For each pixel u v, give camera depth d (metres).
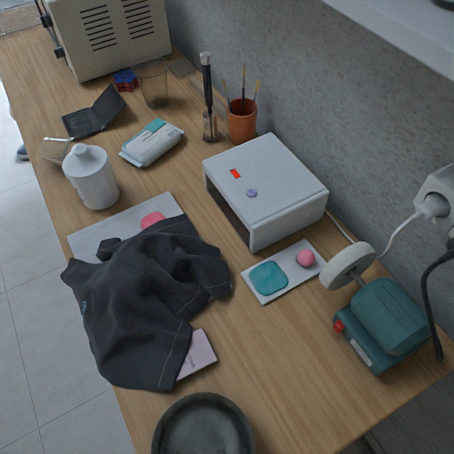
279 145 0.766
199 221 0.774
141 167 0.872
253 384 0.586
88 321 0.654
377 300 0.534
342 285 0.634
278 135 0.893
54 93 1.055
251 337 0.629
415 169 0.565
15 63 1.154
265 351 0.615
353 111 0.631
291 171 0.723
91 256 0.721
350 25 0.558
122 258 0.637
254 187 0.703
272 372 0.595
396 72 0.521
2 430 1.286
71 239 0.746
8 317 1.527
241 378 0.592
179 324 0.622
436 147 0.516
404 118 0.543
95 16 0.948
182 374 0.585
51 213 0.803
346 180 0.730
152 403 0.576
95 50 1.007
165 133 0.883
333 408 0.562
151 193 0.824
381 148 0.610
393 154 0.592
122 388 0.591
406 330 0.506
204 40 1.032
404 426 0.959
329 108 0.683
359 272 0.631
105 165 0.732
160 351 0.604
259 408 0.566
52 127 0.969
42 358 1.424
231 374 0.596
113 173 0.780
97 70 1.049
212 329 0.640
